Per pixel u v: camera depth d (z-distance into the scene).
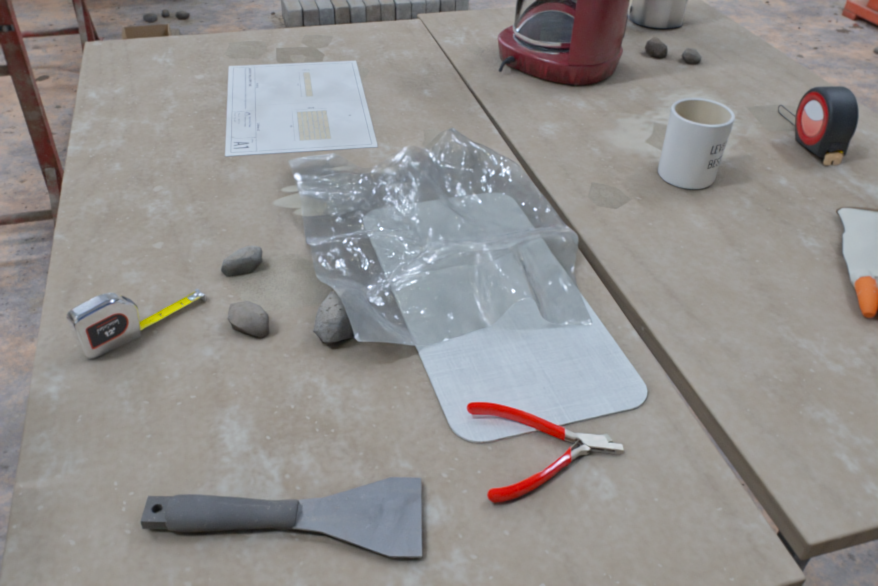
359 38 1.418
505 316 0.839
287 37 1.411
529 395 0.752
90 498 0.651
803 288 0.897
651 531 0.643
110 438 0.700
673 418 0.739
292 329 0.817
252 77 1.277
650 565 0.620
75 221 0.954
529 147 1.129
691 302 0.872
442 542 0.630
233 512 0.624
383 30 1.450
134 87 1.238
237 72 1.289
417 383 0.763
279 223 0.964
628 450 0.708
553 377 0.772
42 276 2.055
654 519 0.652
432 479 0.677
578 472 0.687
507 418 0.723
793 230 0.987
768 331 0.838
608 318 0.846
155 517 0.621
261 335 0.802
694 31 1.495
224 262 0.869
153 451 0.690
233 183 1.031
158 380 0.756
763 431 0.730
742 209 1.021
